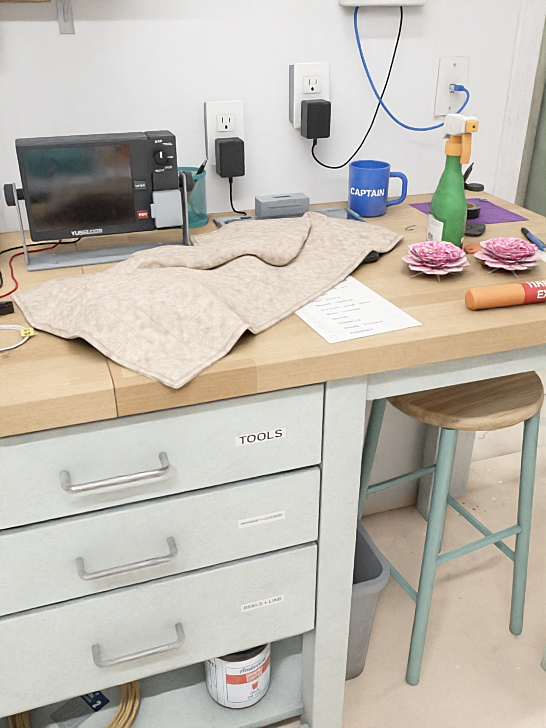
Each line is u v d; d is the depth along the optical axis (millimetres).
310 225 1247
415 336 901
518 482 2079
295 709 1268
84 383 792
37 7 1147
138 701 1258
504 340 942
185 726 1238
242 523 968
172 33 1230
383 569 1356
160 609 993
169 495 921
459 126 1071
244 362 837
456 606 1659
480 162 1551
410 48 1382
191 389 817
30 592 904
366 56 1360
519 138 1542
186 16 1225
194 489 932
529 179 3817
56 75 1201
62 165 1053
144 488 887
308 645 1182
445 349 915
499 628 1602
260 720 1249
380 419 1425
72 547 893
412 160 1495
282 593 1060
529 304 993
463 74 1436
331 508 1009
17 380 798
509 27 1429
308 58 1326
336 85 1367
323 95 1319
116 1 1180
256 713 1260
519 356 1006
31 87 1197
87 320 840
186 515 930
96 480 858
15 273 1099
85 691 1019
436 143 1495
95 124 1257
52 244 1225
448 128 1113
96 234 1118
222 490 932
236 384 834
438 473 1259
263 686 1271
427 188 1538
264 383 847
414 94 1428
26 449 807
